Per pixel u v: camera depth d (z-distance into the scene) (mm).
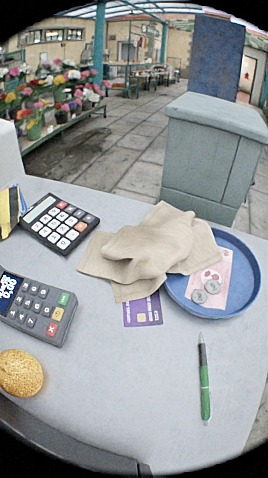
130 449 161
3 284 273
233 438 163
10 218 387
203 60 1495
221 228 419
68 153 2403
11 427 99
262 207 1923
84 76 2504
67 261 348
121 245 352
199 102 439
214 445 160
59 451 100
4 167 992
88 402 205
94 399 209
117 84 4404
